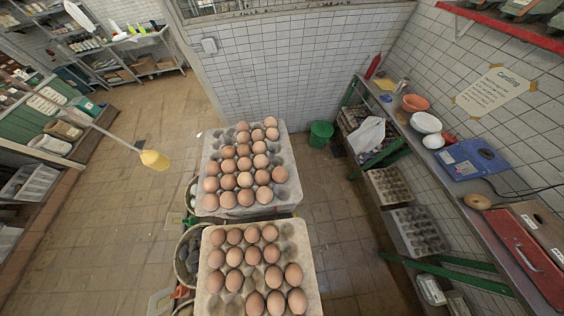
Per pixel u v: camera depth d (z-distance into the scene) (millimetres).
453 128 726
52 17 2069
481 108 603
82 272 1197
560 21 329
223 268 304
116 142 2080
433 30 739
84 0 1992
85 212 1512
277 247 325
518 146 510
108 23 2289
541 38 352
